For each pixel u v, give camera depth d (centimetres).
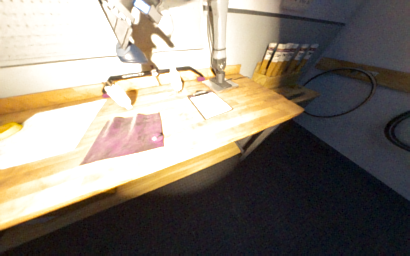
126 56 29.1
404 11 60.0
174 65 56.1
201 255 64.6
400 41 64.2
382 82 74.6
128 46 28.6
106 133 31.1
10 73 34.0
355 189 91.7
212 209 82.7
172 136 31.7
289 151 122.7
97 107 42.6
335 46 92.1
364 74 81.2
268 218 78.2
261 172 104.7
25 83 37.4
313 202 85.2
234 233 72.3
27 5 26.0
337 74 96.8
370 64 77.9
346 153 107.9
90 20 32.5
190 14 41.5
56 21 29.8
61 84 42.2
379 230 71.2
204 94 50.7
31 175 22.4
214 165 110.4
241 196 89.4
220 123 36.1
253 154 120.0
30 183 21.2
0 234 67.1
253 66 79.5
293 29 67.5
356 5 72.1
